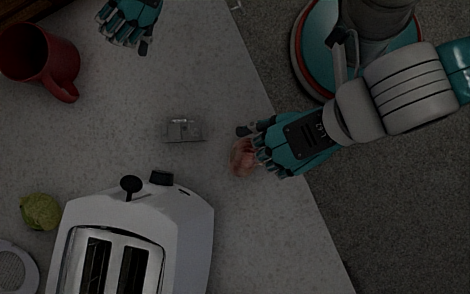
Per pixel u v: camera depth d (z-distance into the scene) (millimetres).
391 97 375
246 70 715
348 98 406
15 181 762
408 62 367
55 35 692
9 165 763
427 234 1565
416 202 1569
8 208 764
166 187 660
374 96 391
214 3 721
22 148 761
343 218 1599
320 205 1609
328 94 1483
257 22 1636
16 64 711
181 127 695
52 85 665
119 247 551
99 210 543
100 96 744
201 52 724
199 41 724
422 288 1566
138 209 538
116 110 741
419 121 365
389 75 373
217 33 721
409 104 368
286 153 453
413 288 1570
